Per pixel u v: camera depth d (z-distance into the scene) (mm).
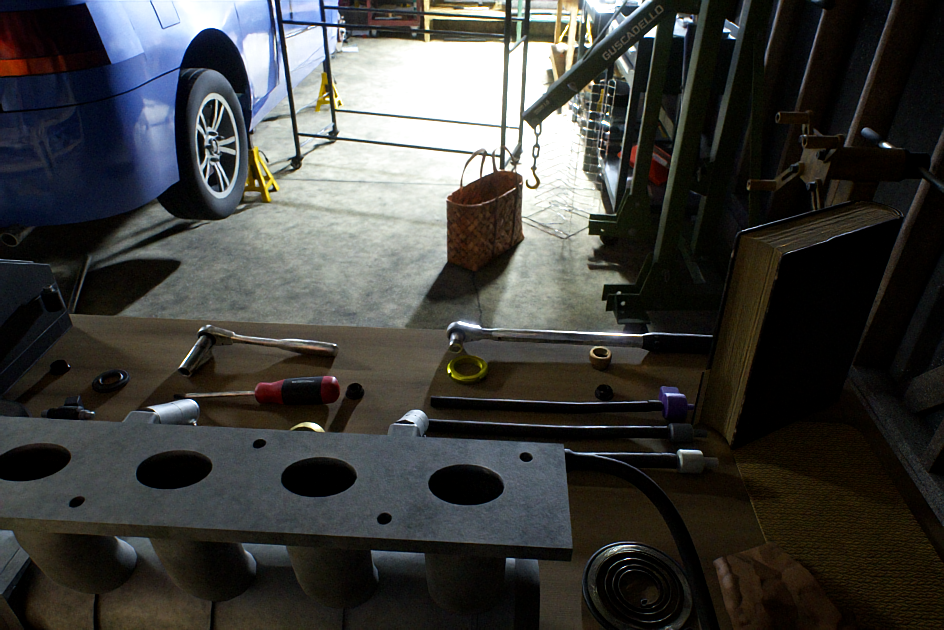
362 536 381
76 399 791
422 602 490
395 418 799
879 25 1954
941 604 599
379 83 5361
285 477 427
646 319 2321
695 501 698
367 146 4102
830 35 2133
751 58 2164
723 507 692
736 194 2873
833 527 669
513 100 5001
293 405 816
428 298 2627
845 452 757
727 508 691
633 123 2775
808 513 683
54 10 1900
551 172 3779
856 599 602
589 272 2819
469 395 836
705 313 2563
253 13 3047
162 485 446
